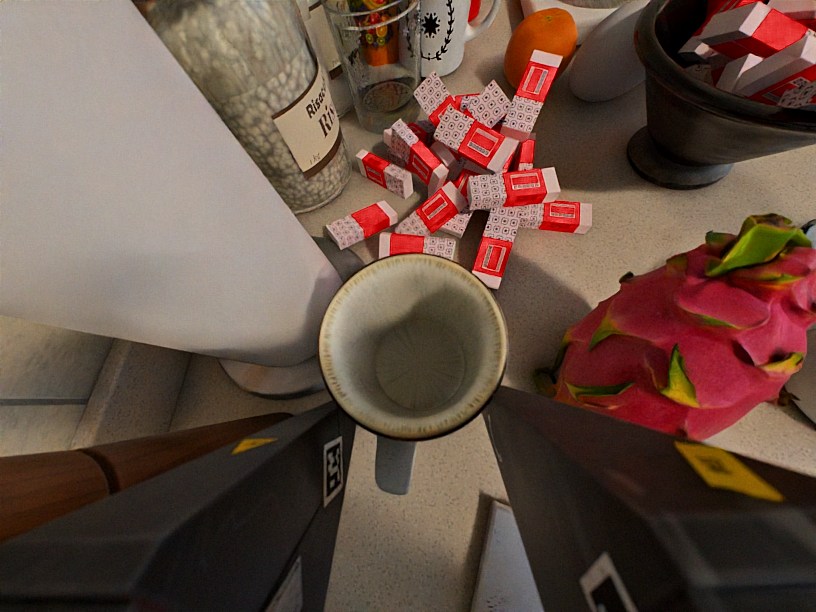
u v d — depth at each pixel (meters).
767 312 0.091
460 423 0.088
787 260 0.092
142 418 0.183
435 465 0.169
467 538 0.154
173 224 0.074
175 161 0.070
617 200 0.216
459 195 0.200
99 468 0.075
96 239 0.062
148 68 0.063
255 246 0.103
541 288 0.199
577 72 0.231
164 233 0.073
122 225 0.065
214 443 0.113
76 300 0.071
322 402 0.193
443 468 0.168
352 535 0.162
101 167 0.057
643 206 0.211
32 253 0.057
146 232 0.069
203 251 0.084
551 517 0.051
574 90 0.241
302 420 0.082
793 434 0.149
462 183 0.214
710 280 0.103
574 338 0.141
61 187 0.054
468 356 0.156
